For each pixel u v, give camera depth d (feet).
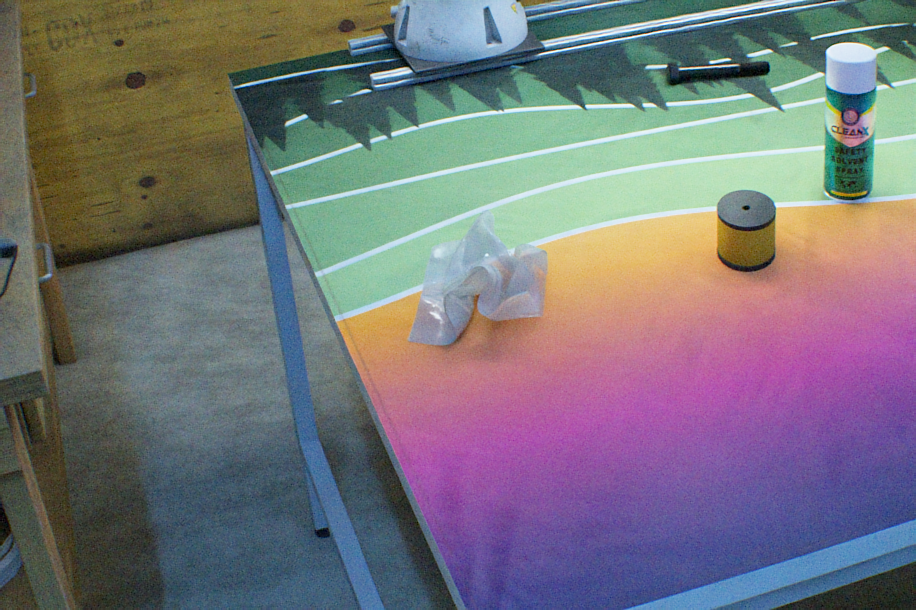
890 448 4.677
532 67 7.368
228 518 9.305
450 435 4.950
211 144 12.012
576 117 6.856
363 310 5.635
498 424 4.977
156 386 10.589
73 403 10.493
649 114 6.824
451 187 6.388
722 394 5.005
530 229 6.034
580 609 4.214
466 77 7.331
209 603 8.660
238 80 7.554
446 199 6.303
